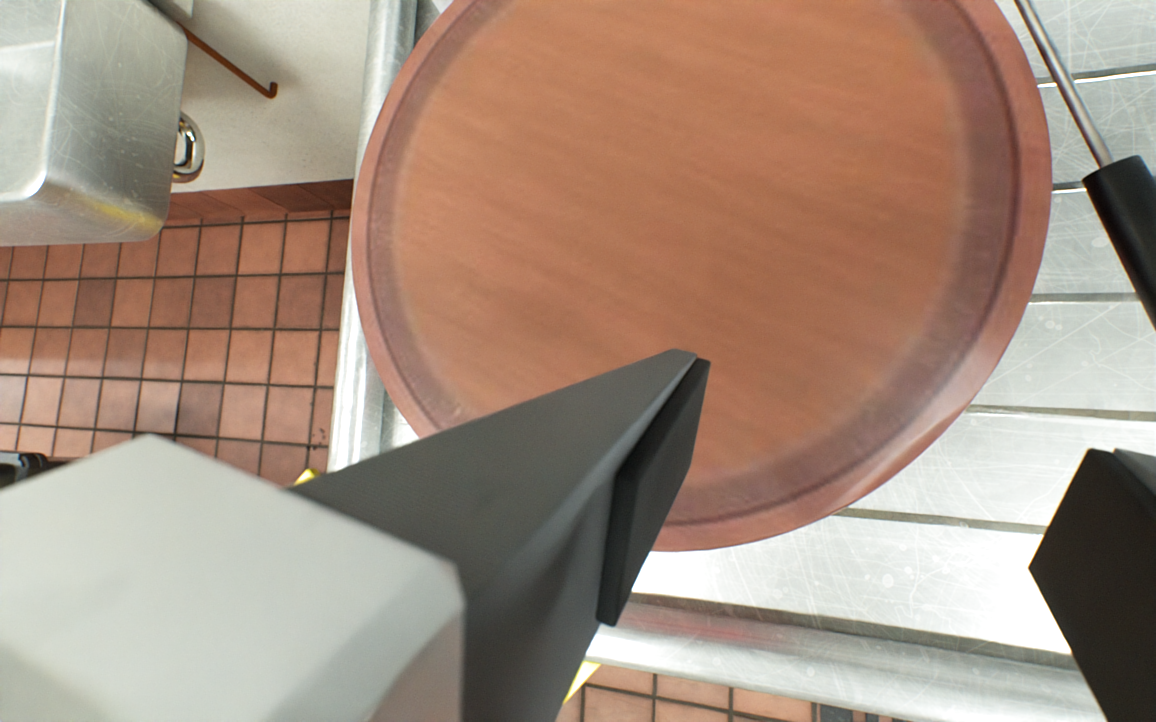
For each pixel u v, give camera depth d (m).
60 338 1.769
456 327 0.191
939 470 0.325
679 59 0.180
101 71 0.637
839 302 0.158
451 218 0.196
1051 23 0.337
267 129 1.131
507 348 0.185
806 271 0.162
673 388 0.062
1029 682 0.282
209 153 1.256
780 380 0.160
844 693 0.297
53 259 1.819
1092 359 0.312
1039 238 0.147
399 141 0.206
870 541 0.331
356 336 0.407
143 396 1.650
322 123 1.095
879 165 0.160
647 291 0.174
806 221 0.163
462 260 0.193
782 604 0.340
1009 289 0.147
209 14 0.809
